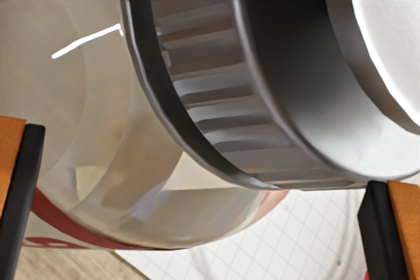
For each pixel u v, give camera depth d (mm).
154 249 145
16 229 89
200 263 217
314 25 107
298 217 238
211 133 112
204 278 218
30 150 99
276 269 232
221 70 104
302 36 105
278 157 110
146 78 113
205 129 111
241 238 226
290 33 104
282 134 106
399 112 99
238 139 111
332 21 98
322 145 106
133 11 112
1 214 91
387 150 114
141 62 112
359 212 108
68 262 196
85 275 199
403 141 116
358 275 251
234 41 102
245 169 114
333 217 246
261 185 123
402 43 103
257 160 112
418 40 105
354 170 110
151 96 113
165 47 109
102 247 140
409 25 104
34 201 129
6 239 88
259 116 105
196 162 118
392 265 95
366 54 96
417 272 94
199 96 109
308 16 106
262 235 230
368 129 112
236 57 102
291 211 237
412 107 99
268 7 102
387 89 97
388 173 113
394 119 102
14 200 92
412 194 105
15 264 89
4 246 87
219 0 101
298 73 105
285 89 103
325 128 107
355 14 94
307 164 108
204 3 102
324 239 244
